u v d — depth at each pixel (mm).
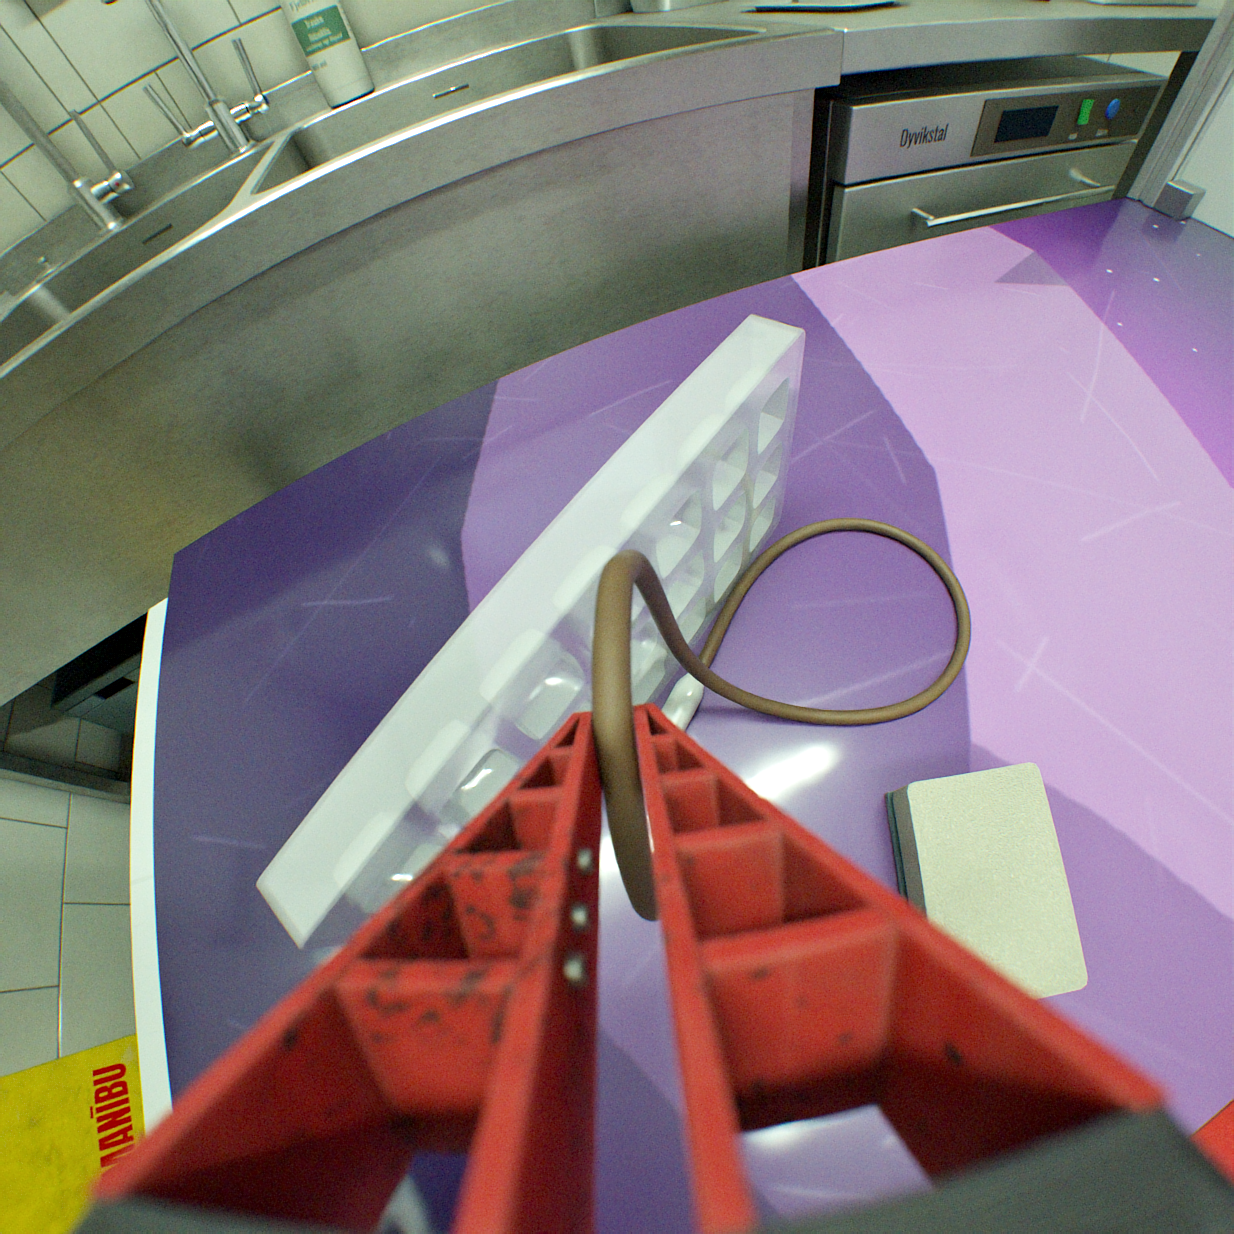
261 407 421
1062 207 542
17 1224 274
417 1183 166
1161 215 436
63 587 447
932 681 242
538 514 338
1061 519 270
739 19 393
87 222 557
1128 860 180
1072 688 224
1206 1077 131
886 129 400
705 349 395
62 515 390
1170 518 255
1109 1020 152
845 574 280
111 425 358
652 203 413
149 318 309
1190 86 342
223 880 251
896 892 200
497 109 302
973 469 298
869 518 294
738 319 409
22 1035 499
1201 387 300
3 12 344
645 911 102
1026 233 436
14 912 576
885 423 328
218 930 236
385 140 294
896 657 252
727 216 446
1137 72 419
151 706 327
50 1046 526
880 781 225
